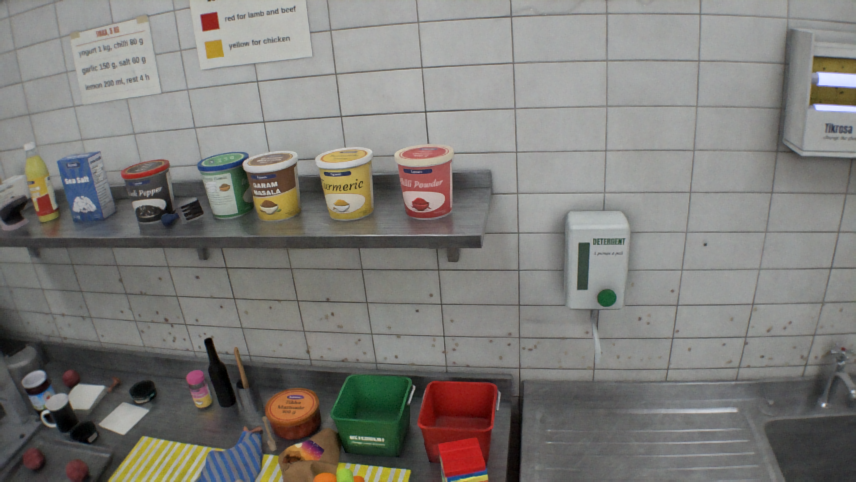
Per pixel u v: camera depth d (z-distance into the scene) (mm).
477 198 1230
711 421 1360
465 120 1246
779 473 1152
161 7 1244
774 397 1390
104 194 1322
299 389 1530
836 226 1185
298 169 1363
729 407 1389
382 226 1125
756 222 1221
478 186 1292
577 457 1312
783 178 1167
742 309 1316
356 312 1508
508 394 1512
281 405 1469
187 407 1578
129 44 1294
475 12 1145
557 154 1242
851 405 1187
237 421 1514
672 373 1425
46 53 1343
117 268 1600
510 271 1381
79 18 1286
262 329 1591
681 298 1333
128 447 1417
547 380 1498
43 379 1511
